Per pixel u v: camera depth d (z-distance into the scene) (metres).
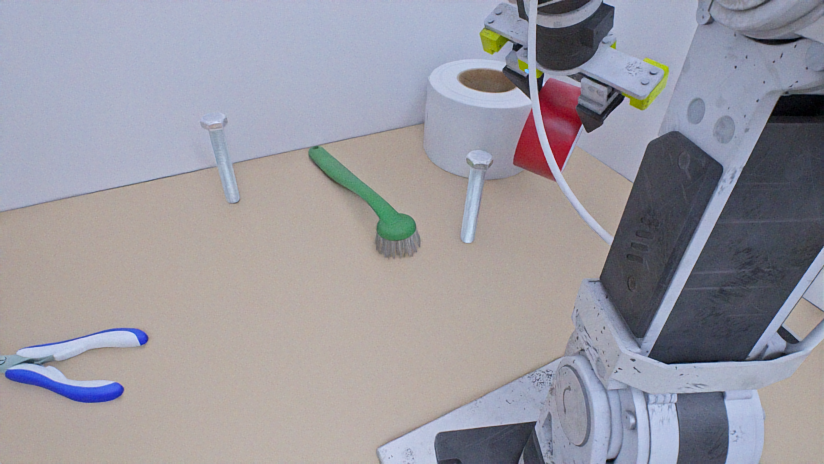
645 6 0.554
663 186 0.168
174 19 0.501
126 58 0.502
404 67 0.667
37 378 0.363
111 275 0.466
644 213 0.180
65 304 0.436
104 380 0.365
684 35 0.522
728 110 0.142
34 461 0.329
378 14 0.604
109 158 0.553
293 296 0.456
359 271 0.486
